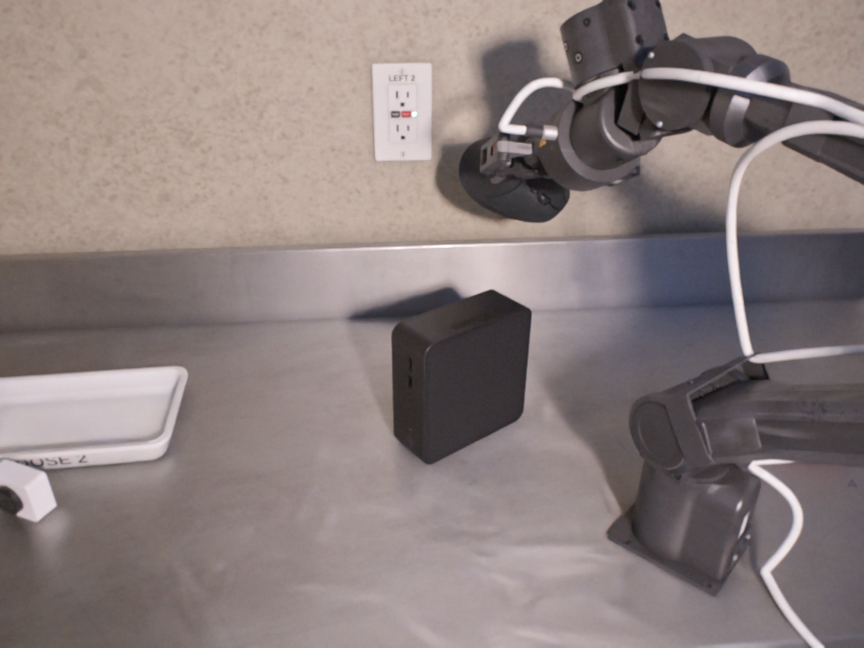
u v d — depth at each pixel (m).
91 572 0.567
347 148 0.861
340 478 0.666
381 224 0.912
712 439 0.484
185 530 0.608
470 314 0.665
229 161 0.856
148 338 0.892
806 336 0.902
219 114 0.828
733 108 0.422
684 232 0.957
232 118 0.832
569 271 0.936
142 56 0.790
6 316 0.894
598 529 0.610
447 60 0.822
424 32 0.805
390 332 0.907
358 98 0.834
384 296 0.929
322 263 0.899
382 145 0.857
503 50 0.822
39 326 0.905
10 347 0.871
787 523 0.617
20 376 0.815
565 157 0.564
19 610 0.534
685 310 0.962
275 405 0.768
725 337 0.899
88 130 0.823
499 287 0.938
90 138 0.828
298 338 0.893
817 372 0.828
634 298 0.965
